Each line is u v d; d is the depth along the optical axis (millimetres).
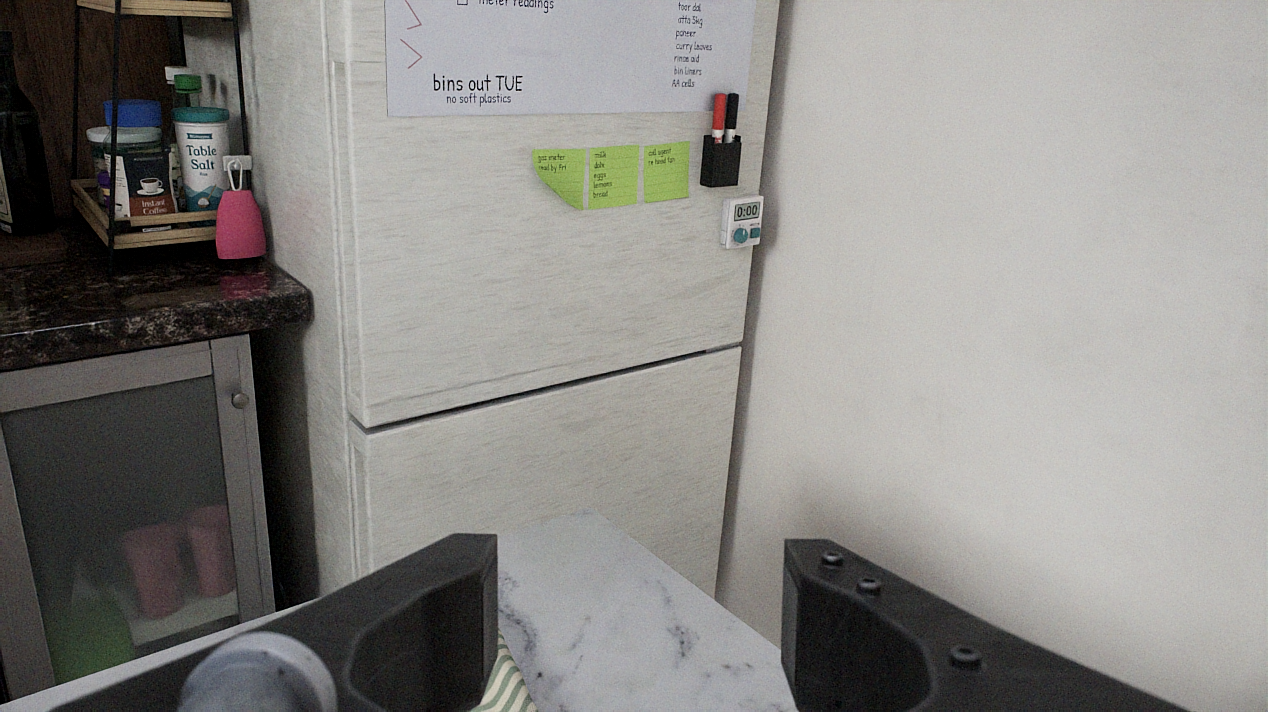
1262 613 909
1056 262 1017
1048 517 1078
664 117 1152
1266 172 842
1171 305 929
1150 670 1011
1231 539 921
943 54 1083
